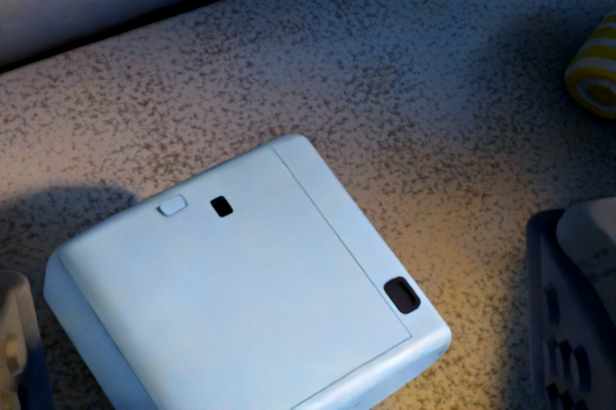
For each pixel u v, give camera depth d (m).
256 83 0.643
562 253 0.094
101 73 0.624
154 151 0.610
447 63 0.677
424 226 0.625
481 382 0.591
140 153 0.608
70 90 0.616
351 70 0.660
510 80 0.681
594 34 0.675
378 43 0.673
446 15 0.693
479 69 0.680
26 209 0.580
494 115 0.668
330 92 0.650
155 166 0.606
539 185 0.653
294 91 0.646
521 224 0.639
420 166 0.641
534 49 0.695
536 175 0.655
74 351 0.553
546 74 0.689
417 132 0.651
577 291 0.089
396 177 0.635
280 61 0.652
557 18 0.710
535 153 0.662
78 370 0.550
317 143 0.634
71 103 0.612
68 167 0.595
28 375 0.099
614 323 0.085
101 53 0.630
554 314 0.094
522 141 0.664
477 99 0.670
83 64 0.624
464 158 0.650
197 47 0.645
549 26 0.706
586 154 0.669
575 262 0.092
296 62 0.654
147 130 0.615
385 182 0.632
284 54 0.655
